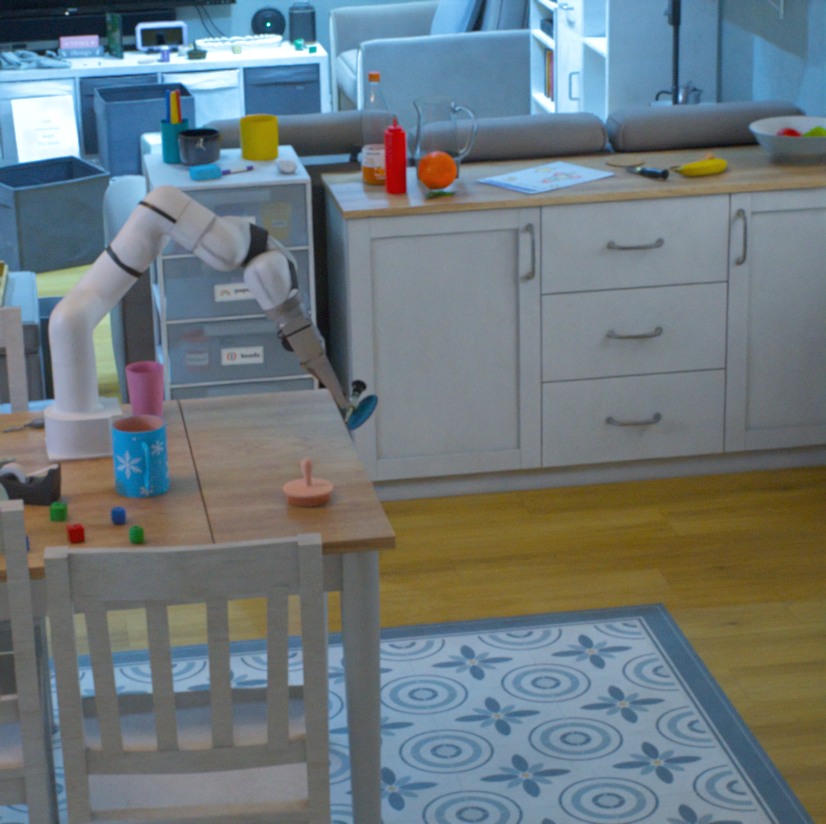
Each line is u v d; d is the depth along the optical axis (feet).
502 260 19.272
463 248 19.188
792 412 20.115
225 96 32.705
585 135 20.448
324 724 11.535
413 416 19.614
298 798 11.854
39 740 12.245
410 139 20.478
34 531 12.849
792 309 19.797
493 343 19.503
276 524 12.832
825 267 19.714
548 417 19.769
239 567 11.110
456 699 16.244
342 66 31.776
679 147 20.653
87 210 27.321
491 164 20.259
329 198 19.929
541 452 19.891
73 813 11.674
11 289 21.469
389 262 19.135
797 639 17.013
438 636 17.252
